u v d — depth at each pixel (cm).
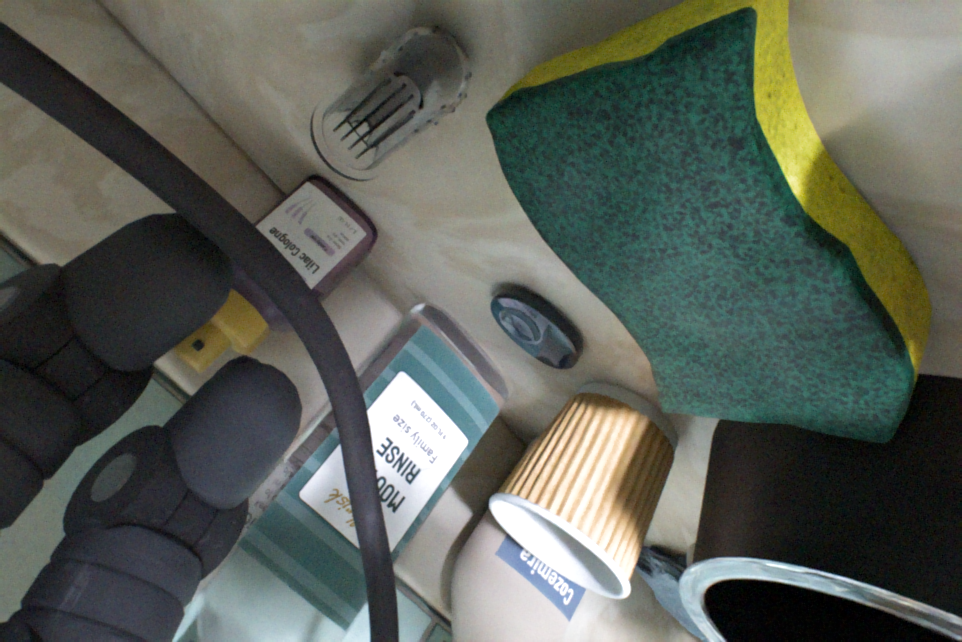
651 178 12.5
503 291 23.4
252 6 20.6
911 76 10.8
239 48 23.0
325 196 25.6
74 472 24.7
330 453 24.4
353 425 10.6
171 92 27.6
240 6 21.0
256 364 10.3
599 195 13.9
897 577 13.2
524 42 15.1
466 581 27.8
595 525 20.7
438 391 27.2
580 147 13.1
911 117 11.2
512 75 16.1
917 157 11.7
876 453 14.8
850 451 15.3
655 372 17.4
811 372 13.7
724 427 20.6
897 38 10.5
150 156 7.9
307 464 24.0
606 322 21.6
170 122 27.4
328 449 24.4
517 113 13.5
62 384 8.1
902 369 12.3
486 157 19.1
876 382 12.8
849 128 12.0
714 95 10.4
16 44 6.9
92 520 8.6
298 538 23.1
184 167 8.2
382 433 25.5
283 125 25.2
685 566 32.7
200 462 9.3
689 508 28.3
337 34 19.1
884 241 12.5
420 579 30.1
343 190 26.1
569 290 21.6
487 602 27.3
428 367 27.1
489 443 33.4
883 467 14.5
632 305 15.8
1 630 7.7
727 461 19.2
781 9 10.6
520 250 21.6
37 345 7.8
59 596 7.8
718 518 18.3
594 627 35.0
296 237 24.6
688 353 16.0
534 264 21.7
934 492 13.6
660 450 23.1
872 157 12.2
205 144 28.0
